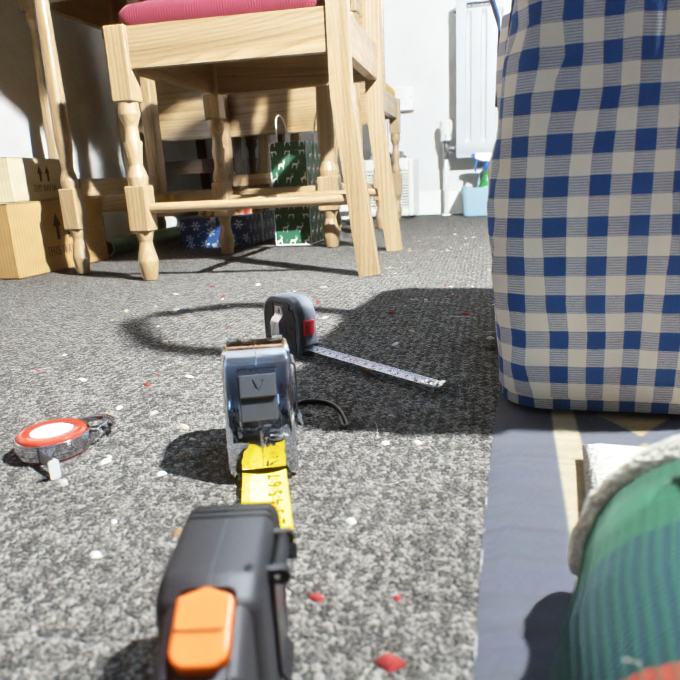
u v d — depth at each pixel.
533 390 0.415
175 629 0.165
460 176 2.472
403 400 0.472
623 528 0.179
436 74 2.395
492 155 0.403
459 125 2.321
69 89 1.860
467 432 0.409
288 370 0.359
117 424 0.454
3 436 0.442
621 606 0.153
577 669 0.152
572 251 0.377
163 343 0.681
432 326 0.694
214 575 0.178
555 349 0.400
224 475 0.366
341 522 0.310
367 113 1.330
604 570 0.170
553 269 0.383
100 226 1.486
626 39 0.338
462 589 0.256
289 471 0.358
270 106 1.908
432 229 1.872
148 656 0.228
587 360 0.397
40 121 1.741
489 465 0.360
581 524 0.224
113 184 1.347
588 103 0.354
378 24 1.280
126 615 0.251
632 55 0.338
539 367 0.406
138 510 0.332
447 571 0.268
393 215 1.374
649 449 0.203
